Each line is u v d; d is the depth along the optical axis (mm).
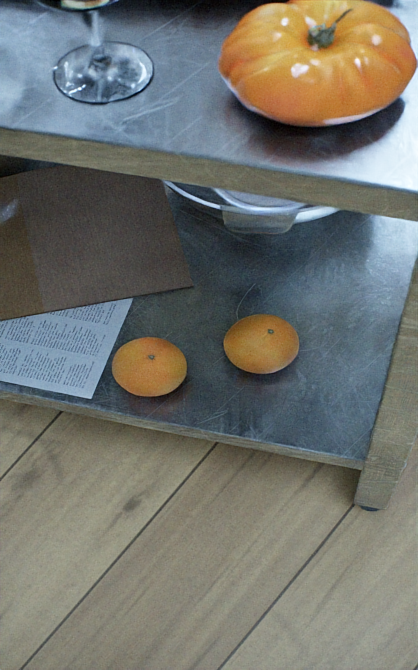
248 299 1366
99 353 1344
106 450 1519
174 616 1414
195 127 690
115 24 732
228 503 1478
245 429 1292
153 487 1493
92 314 1367
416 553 1434
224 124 690
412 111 688
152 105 699
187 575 1437
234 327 1283
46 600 1430
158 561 1447
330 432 1285
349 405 1299
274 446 1288
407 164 670
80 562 1451
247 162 677
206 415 1302
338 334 1339
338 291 1365
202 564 1443
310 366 1323
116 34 728
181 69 711
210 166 688
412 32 717
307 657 1381
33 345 1353
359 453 1272
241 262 1389
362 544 1443
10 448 1527
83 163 721
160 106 699
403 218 694
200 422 1299
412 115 686
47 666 1391
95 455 1517
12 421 1545
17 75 716
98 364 1338
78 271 1390
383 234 1397
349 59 640
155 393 1274
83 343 1351
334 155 676
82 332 1357
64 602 1428
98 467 1509
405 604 1405
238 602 1418
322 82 638
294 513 1467
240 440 1296
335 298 1361
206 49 718
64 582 1440
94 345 1349
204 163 686
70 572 1446
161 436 1524
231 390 1315
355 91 642
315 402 1303
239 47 654
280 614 1408
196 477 1496
